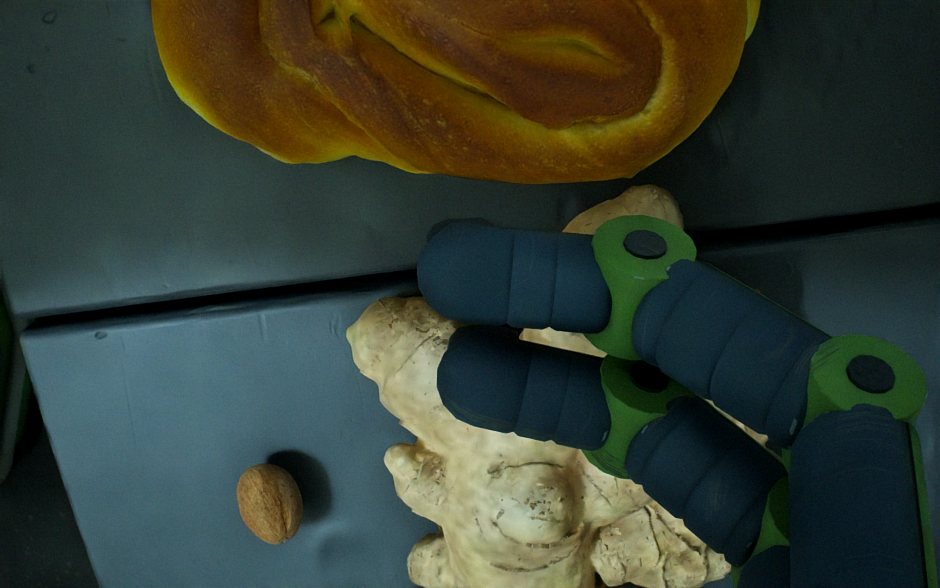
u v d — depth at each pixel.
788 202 0.317
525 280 0.159
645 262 0.158
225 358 0.350
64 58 0.325
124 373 0.356
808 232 0.322
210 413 0.357
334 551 0.368
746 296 0.153
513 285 0.159
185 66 0.287
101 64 0.324
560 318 0.161
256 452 0.359
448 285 0.160
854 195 0.314
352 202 0.330
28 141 0.334
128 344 0.352
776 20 0.302
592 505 0.317
